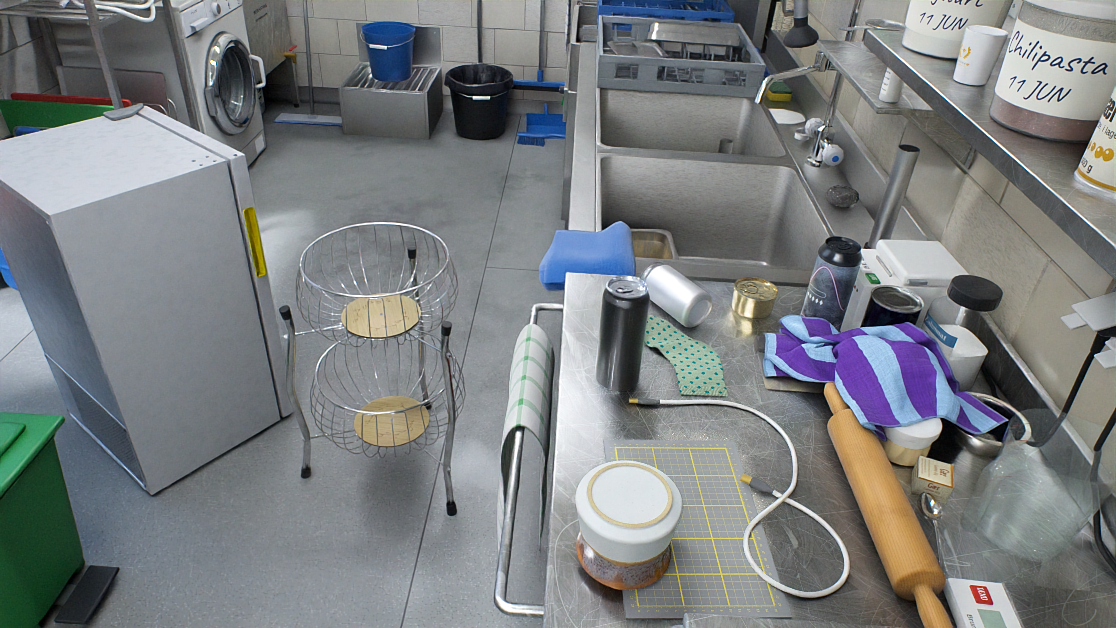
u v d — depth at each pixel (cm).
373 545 196.3
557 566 86.6
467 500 210.1
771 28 258.1
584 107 219.3
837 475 100.4
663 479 84.0
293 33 438.2
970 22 96.8
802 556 89.3
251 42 380.9
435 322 279.0
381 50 406.0
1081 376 92.1
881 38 107.9
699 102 239.2
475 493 212.3
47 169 174.9
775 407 111.2
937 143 133.4
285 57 425.2
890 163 168.2
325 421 233.3
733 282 144.9
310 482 212.9
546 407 115.8
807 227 175.6
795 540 91.2
